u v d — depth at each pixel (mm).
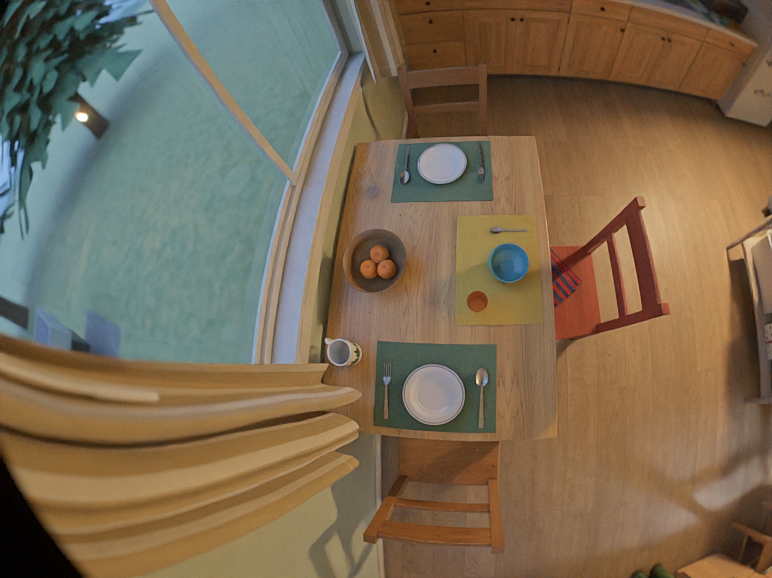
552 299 954
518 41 1990
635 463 1241
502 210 1091
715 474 1080
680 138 2086
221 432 378
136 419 163
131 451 164
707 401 1311
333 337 951
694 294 1596
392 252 1041
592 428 1370
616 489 1191
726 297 1553
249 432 428
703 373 1389
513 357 892
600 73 2178
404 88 1316
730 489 989
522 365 880
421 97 2391
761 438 1087
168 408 237
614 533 1057
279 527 489
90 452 95
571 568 983
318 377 810
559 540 1094
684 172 1954
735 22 1475
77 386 110
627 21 1683
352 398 741
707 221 1782
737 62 1670
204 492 217
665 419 1321
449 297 983
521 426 804
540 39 1954
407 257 1047
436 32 1944
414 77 1266
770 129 2121
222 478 255
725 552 713
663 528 996
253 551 354
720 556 653
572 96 2303
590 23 1764
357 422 835
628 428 1339
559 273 1272
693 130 2118
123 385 214
